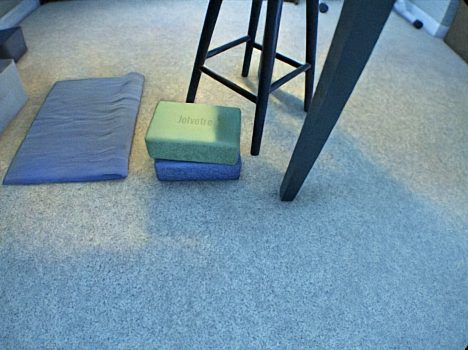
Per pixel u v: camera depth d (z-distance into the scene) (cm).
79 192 65.4
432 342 46.8
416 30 160.5
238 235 60.8
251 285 53.9
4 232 56.9
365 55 34.4
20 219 59.4
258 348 46.6
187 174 66.5
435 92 108.7
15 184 65.6
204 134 59.8
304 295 53.1
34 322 45.9
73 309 48.4
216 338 47.3
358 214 66.1
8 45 96.5
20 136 76.7
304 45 124.9
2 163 69.7
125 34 122.8
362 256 59.0
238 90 69.8
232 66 107.5
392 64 121.2
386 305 52.0
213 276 54.6
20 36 104.1
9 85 93.9
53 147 73.4
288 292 53.4
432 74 120.0
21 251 54.5
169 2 153.9
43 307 47.9
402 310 51.3
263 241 60.2
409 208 68.1
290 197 65.5
